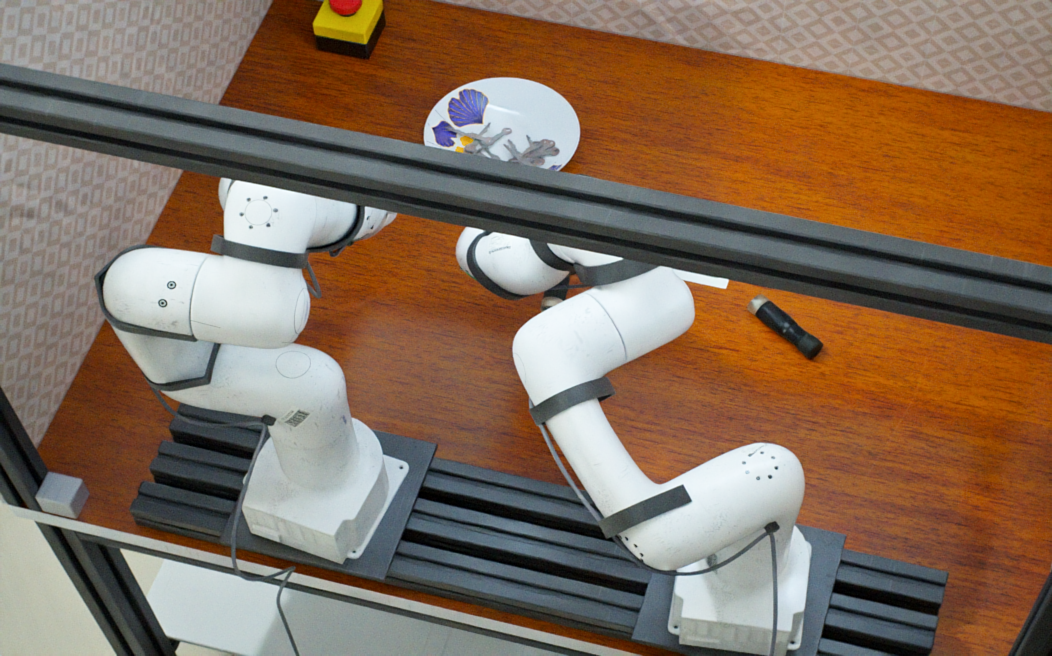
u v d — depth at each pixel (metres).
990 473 2.070
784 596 1.866
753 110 2.363
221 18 2.336
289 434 1.842
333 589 2.042
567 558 1.985
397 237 2.272
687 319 1.753
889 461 2.082
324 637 2.520
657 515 1.684
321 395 1.793
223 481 2.049
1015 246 2.236
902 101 2.364
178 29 2.216
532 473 2.088
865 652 1.916
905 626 1.938
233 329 1.610
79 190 2.065
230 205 1.609
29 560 2.858
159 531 2.063
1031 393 2.125
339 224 1.715
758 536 1.767
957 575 2.004
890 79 2.374
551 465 2.093
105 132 1.362
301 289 1.625
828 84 2.383
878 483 2.068
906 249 1.272
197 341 1.789
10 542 2.876
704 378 2.149
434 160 1.327
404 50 2.437
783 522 1.748
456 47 2.437
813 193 2.289
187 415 2.102
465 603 2.004
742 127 2.349
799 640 1.914
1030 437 2.093
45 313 2.059
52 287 2.060
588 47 2.429
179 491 2.044
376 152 1.334
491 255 1.849
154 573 2.839
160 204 2.295
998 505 2.048
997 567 2.008
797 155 2.322
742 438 2.104
